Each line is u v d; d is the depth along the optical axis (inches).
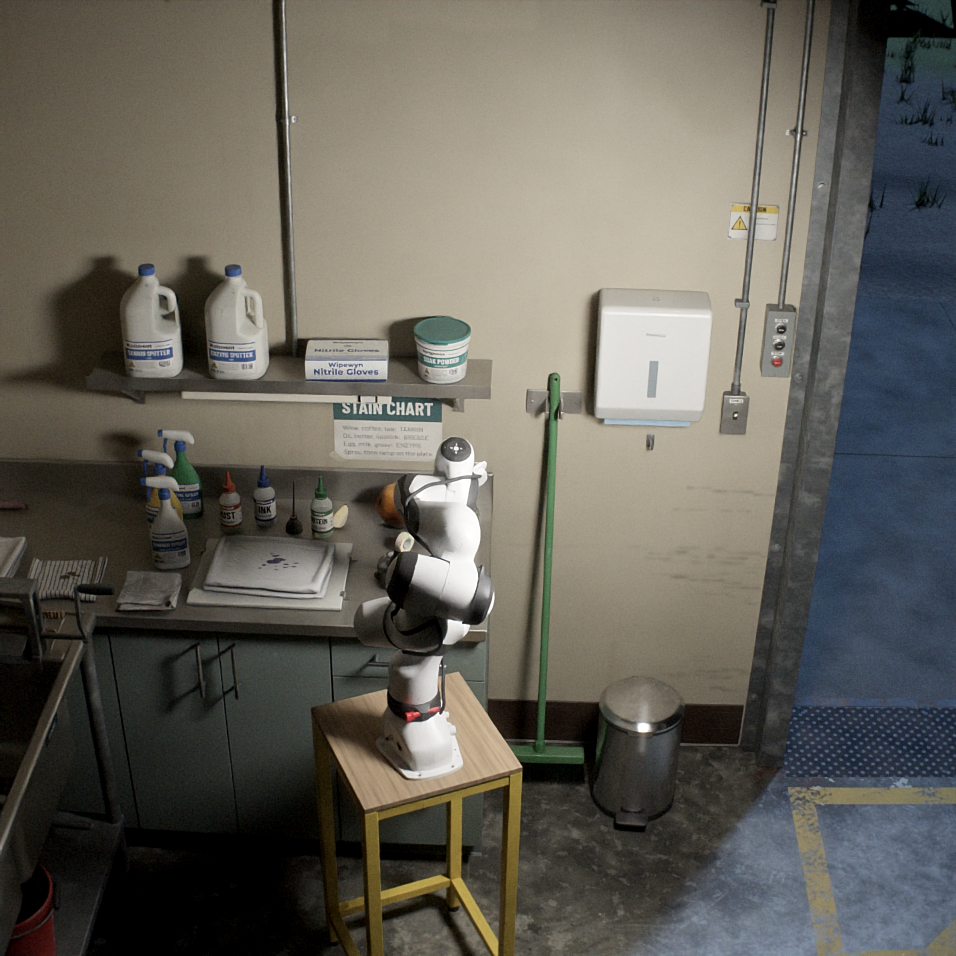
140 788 161.03
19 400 163.14
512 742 184.71
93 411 163.54
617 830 171.32
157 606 147.98
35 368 161.02
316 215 151.06
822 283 150.83
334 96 144.58
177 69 143.51
